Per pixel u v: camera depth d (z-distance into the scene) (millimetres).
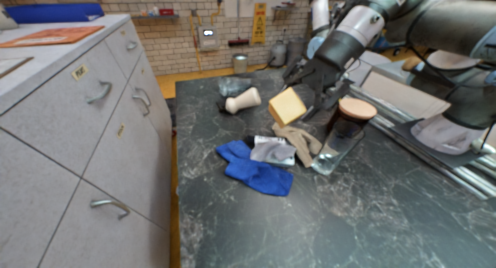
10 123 273
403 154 475
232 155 455
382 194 383
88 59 521
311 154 473
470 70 381
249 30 2805
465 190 392
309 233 321
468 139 400
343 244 307
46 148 324
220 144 500
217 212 349
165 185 994
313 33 636
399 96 960
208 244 306
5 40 524
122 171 570
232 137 524
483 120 369
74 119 410
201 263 285
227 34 2741
